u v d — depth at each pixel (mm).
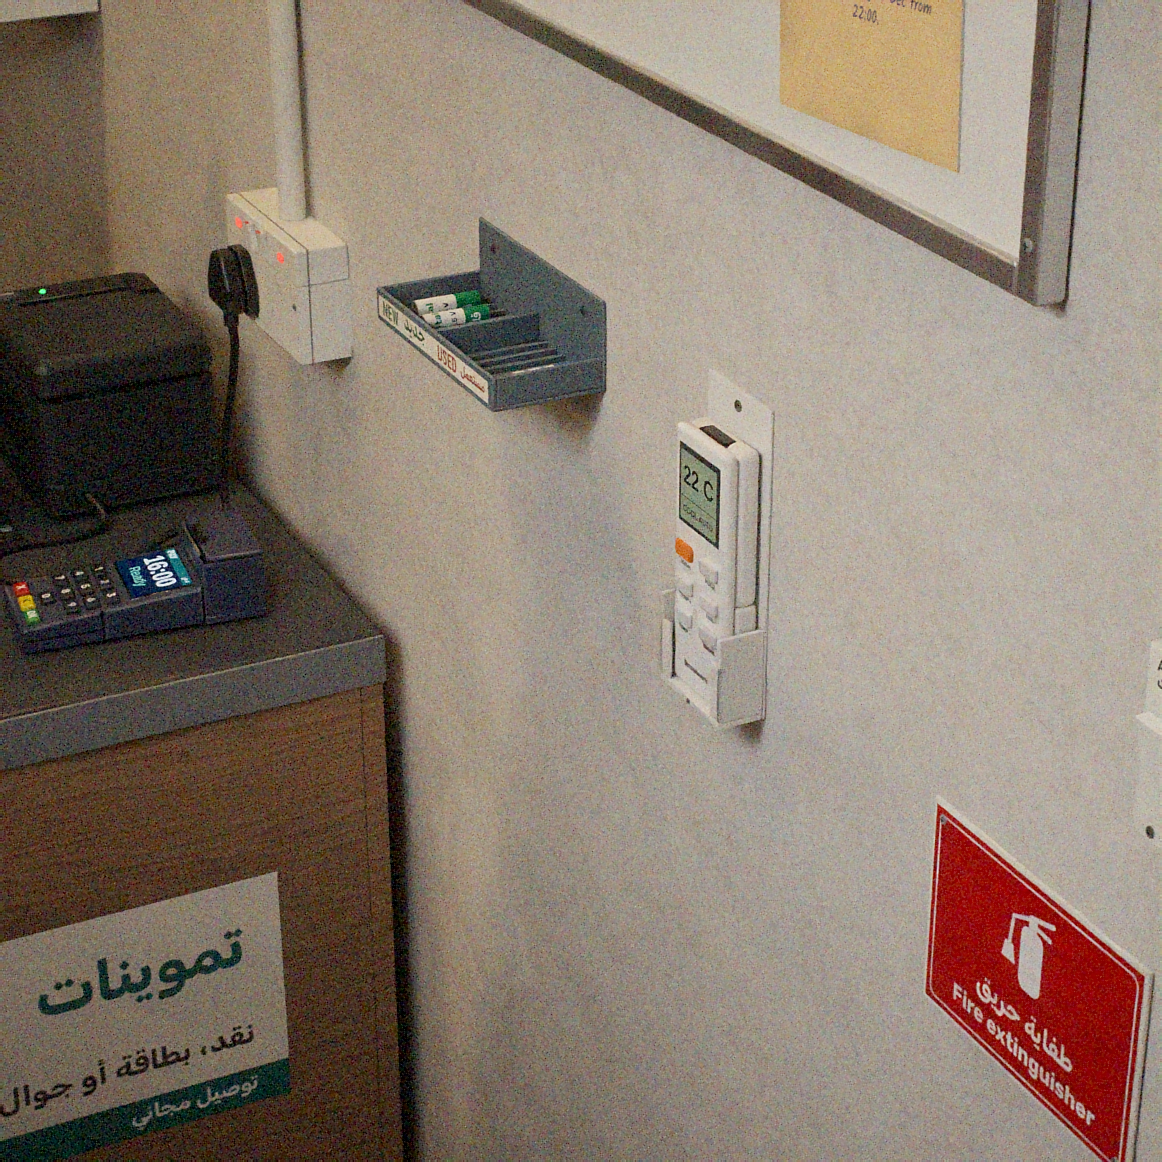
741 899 1472
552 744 1681
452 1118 2018
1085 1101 1181
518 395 1474
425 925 1984
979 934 1236
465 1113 1987
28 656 1842
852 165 1185
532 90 1509
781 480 1331
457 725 1834
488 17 1545
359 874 1956
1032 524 1133
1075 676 1126
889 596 1256
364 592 1958
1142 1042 1131
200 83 2073
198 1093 1968
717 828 1482
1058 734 1147
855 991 1369
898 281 1192
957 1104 1295
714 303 1359
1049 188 1049
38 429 2011
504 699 1742
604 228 1459
